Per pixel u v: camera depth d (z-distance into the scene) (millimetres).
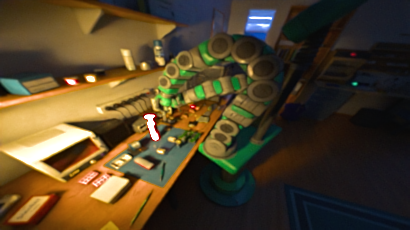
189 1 1238
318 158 1702
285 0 2049
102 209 504
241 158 660
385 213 1163
